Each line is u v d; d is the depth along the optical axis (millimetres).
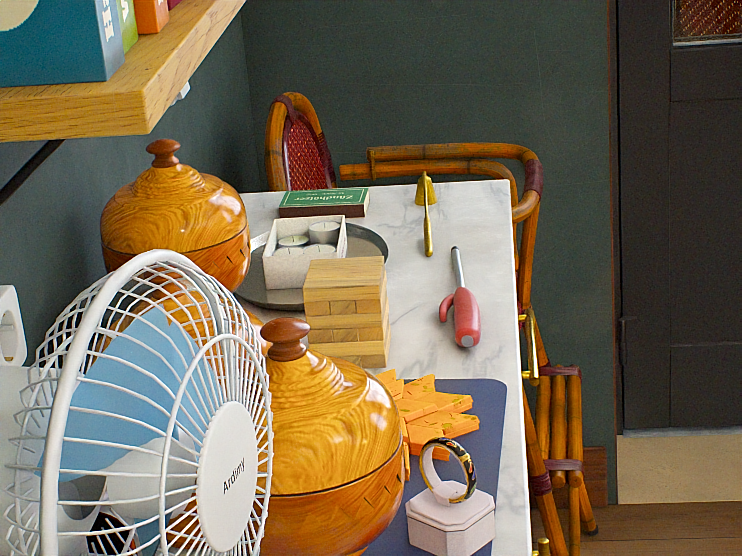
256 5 2448
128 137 1679
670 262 2876
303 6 2443
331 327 1413
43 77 890
